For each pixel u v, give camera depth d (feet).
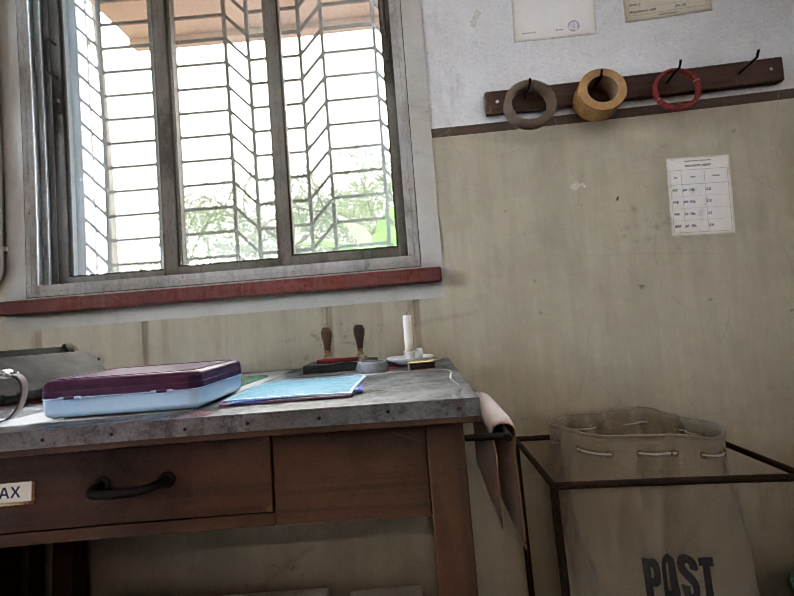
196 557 3.696
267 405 1.942
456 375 2.465
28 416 2.236
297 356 3.771
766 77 3.668
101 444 1.813
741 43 3.764
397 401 1.782
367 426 1.762
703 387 3.582
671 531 2.590
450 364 3.097
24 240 3.961
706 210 3.678
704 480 2.436
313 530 3.661
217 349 3.812
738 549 2.575
